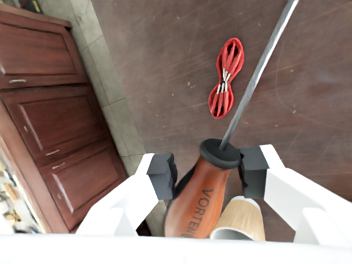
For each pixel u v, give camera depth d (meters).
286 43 0.276
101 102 1.853
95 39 1.621
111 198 0.066
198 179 0.074
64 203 1.383
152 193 0.079
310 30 0.259
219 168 0.067
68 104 1.541
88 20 1.591
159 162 0.081
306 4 0.253
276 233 0.387
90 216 0.060
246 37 0.299
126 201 0.067
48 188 1.319
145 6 0.368
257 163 0.068
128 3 0.384
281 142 0.324
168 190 0.079
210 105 0.358
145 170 0.077
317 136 0.295
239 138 0.360
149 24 0.376
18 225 1.591
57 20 1.605
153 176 0.075
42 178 1.309
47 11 1.811
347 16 0.239
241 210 0.346
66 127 1.494
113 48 0.443
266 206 0.378
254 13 0.284
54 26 1.561
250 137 0.349
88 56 1.734
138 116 0.474
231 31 0.307
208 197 0.074
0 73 1.205
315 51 0.263
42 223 1.250
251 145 0.353
